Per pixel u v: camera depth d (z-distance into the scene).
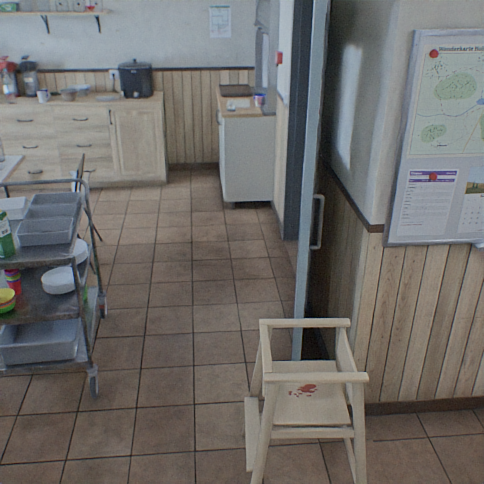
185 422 2.701
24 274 2.951
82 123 5.114
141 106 5.085
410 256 2.293
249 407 2.392
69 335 2.966
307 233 2.265
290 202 4.285
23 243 2.577
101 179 5.403
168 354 3.165
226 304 3.623
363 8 2.176
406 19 1.822
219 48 5.318
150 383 2.950
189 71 5.401
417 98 1.943
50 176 5.341
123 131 5.187
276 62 4.155
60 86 5.363
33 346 2.712
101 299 3.429
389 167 2.083
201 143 5.773
